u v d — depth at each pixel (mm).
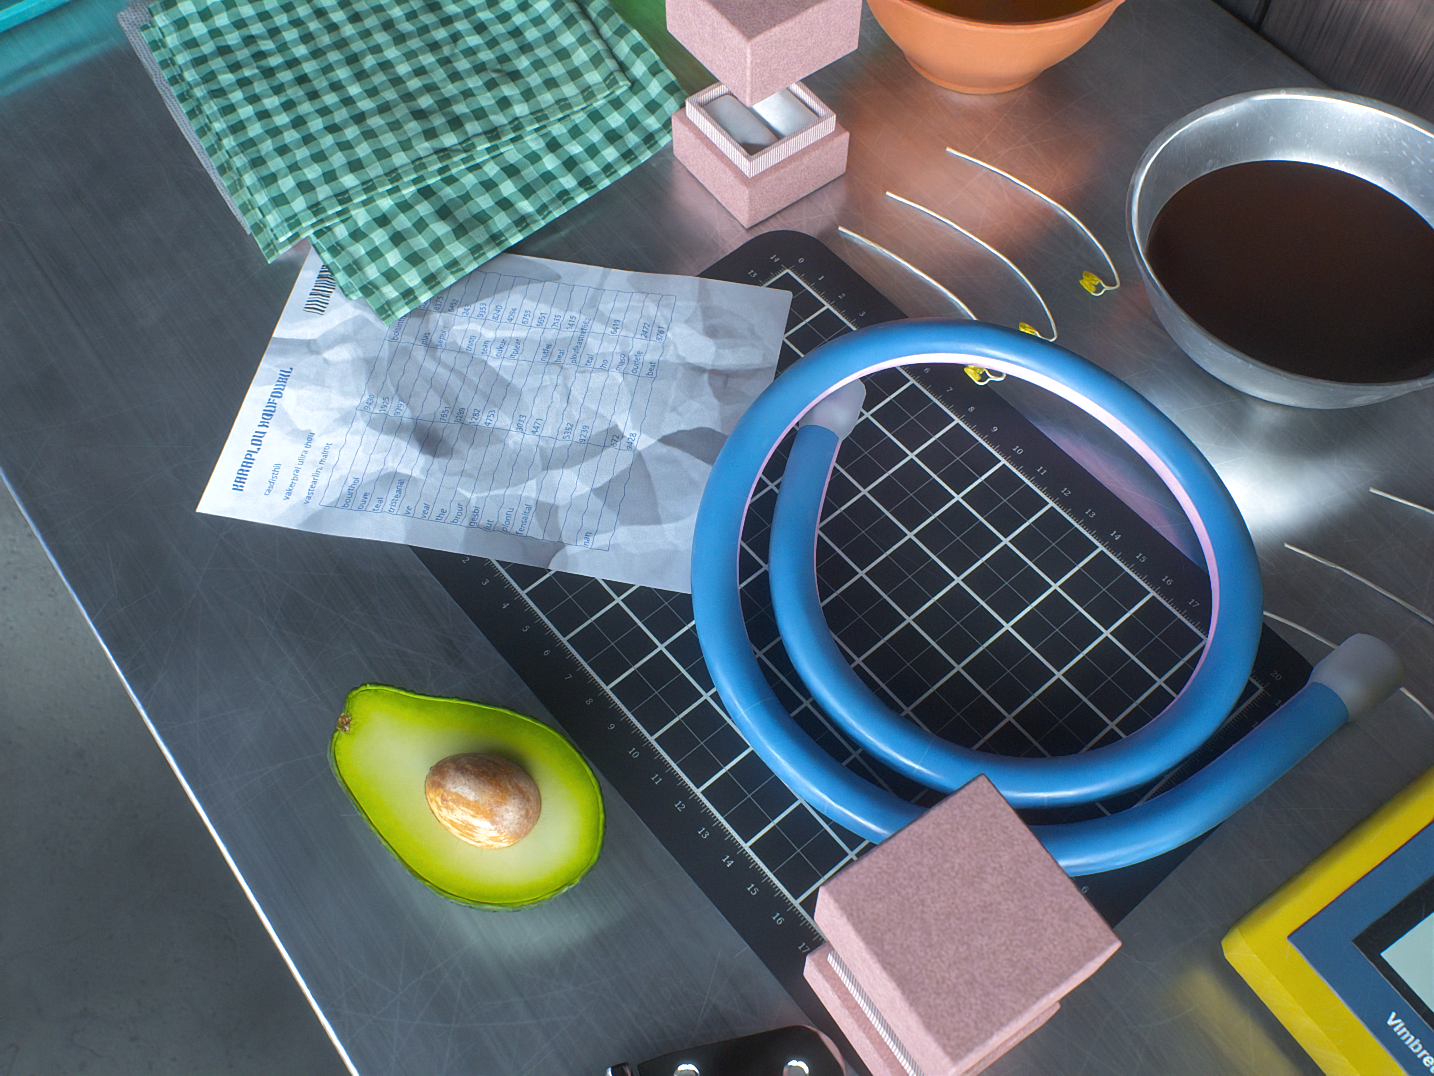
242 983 1270
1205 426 567
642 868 483
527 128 626
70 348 594
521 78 634
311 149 614
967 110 654
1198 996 460
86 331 598
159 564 543
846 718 489
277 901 479
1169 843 467
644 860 484
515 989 464
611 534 542
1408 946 423
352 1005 462
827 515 546
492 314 599
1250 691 508
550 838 456
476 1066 452
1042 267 608
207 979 1272
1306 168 599
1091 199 627
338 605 533
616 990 463
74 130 656
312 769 502
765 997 461
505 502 550
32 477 563
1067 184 631
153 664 523
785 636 506
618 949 469
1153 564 533
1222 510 524
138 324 600
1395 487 552
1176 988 461
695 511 547
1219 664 494
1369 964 426
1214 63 667
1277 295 566
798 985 460
